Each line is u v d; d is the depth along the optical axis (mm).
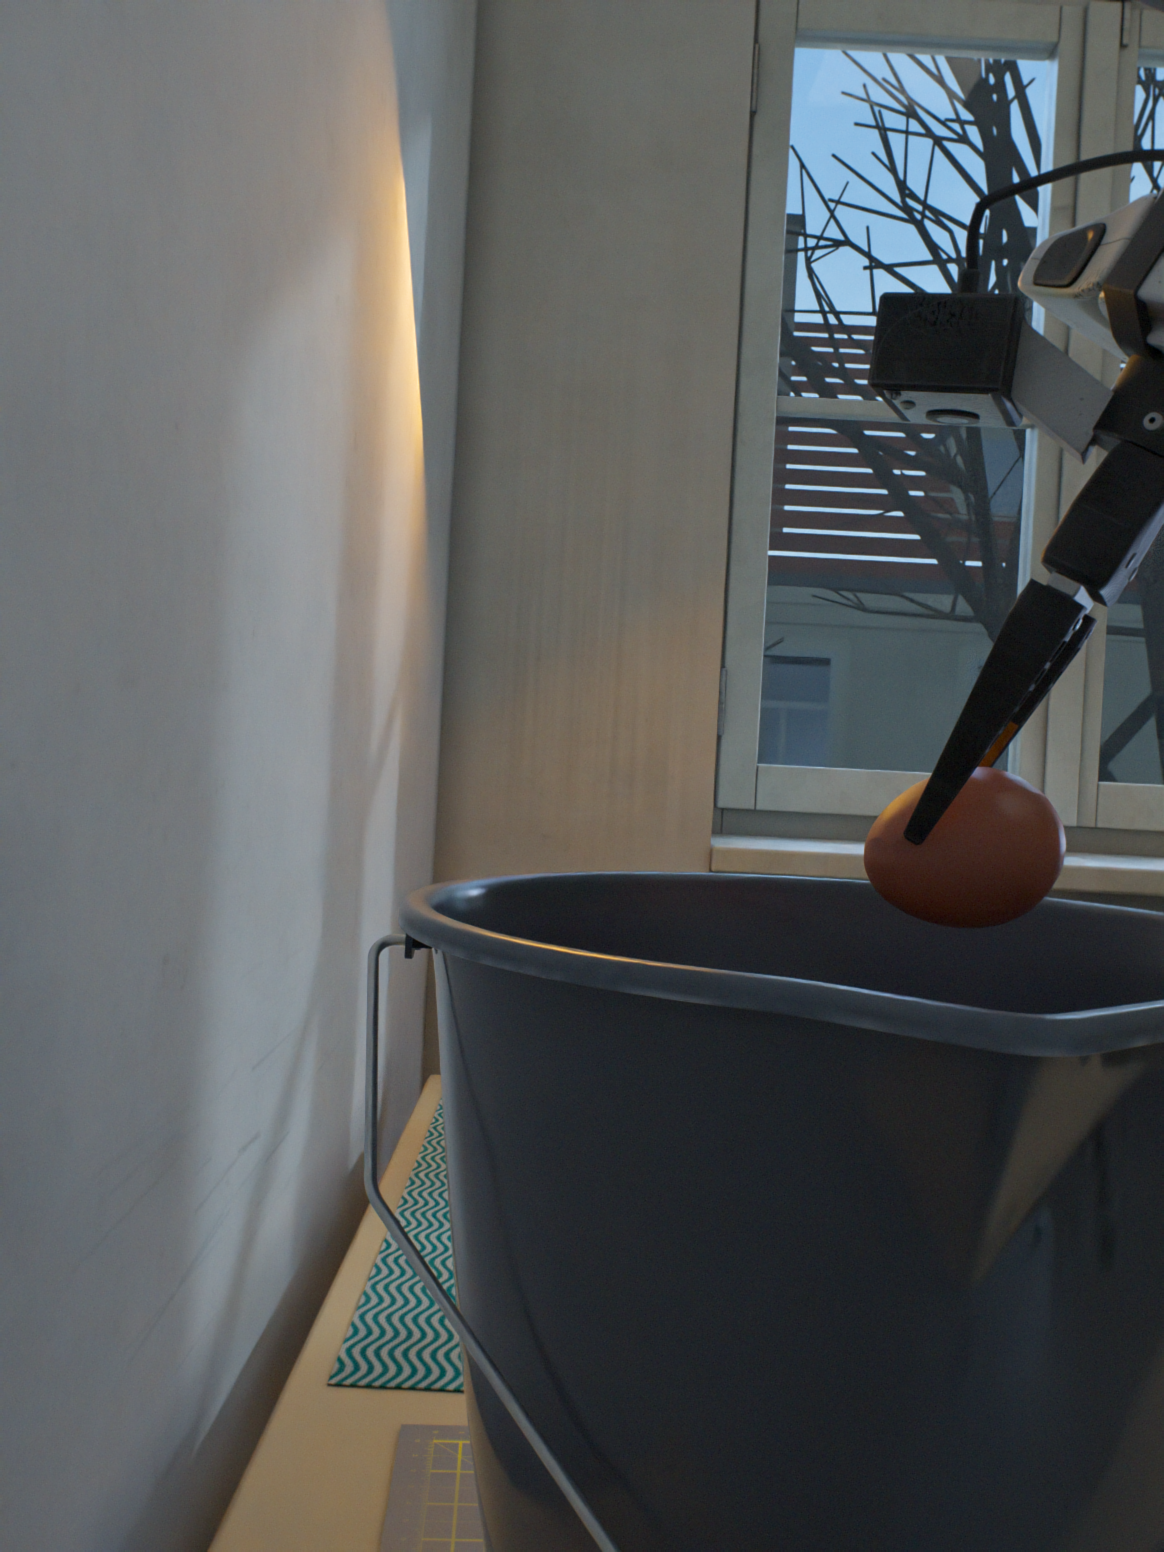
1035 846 448
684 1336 317
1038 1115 278
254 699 683
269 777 726
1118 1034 267
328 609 870
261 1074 744
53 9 394
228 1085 671
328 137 793
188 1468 633
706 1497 320
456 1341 711
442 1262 821
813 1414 307
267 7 638
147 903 526
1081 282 447
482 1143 366
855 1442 306
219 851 631
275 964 766
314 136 755
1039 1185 294
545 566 1630
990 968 548
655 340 1629
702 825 1634
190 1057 599
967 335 429
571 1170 333
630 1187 321
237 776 657
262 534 682
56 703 424
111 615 469
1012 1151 279
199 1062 615
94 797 462
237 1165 699
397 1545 523
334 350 845
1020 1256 298
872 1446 305
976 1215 287
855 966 571
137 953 517
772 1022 298
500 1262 362
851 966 572
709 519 1631
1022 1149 281
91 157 429
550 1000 333
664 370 1629
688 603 1632
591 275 1627
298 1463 584
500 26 1624
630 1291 325
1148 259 406
